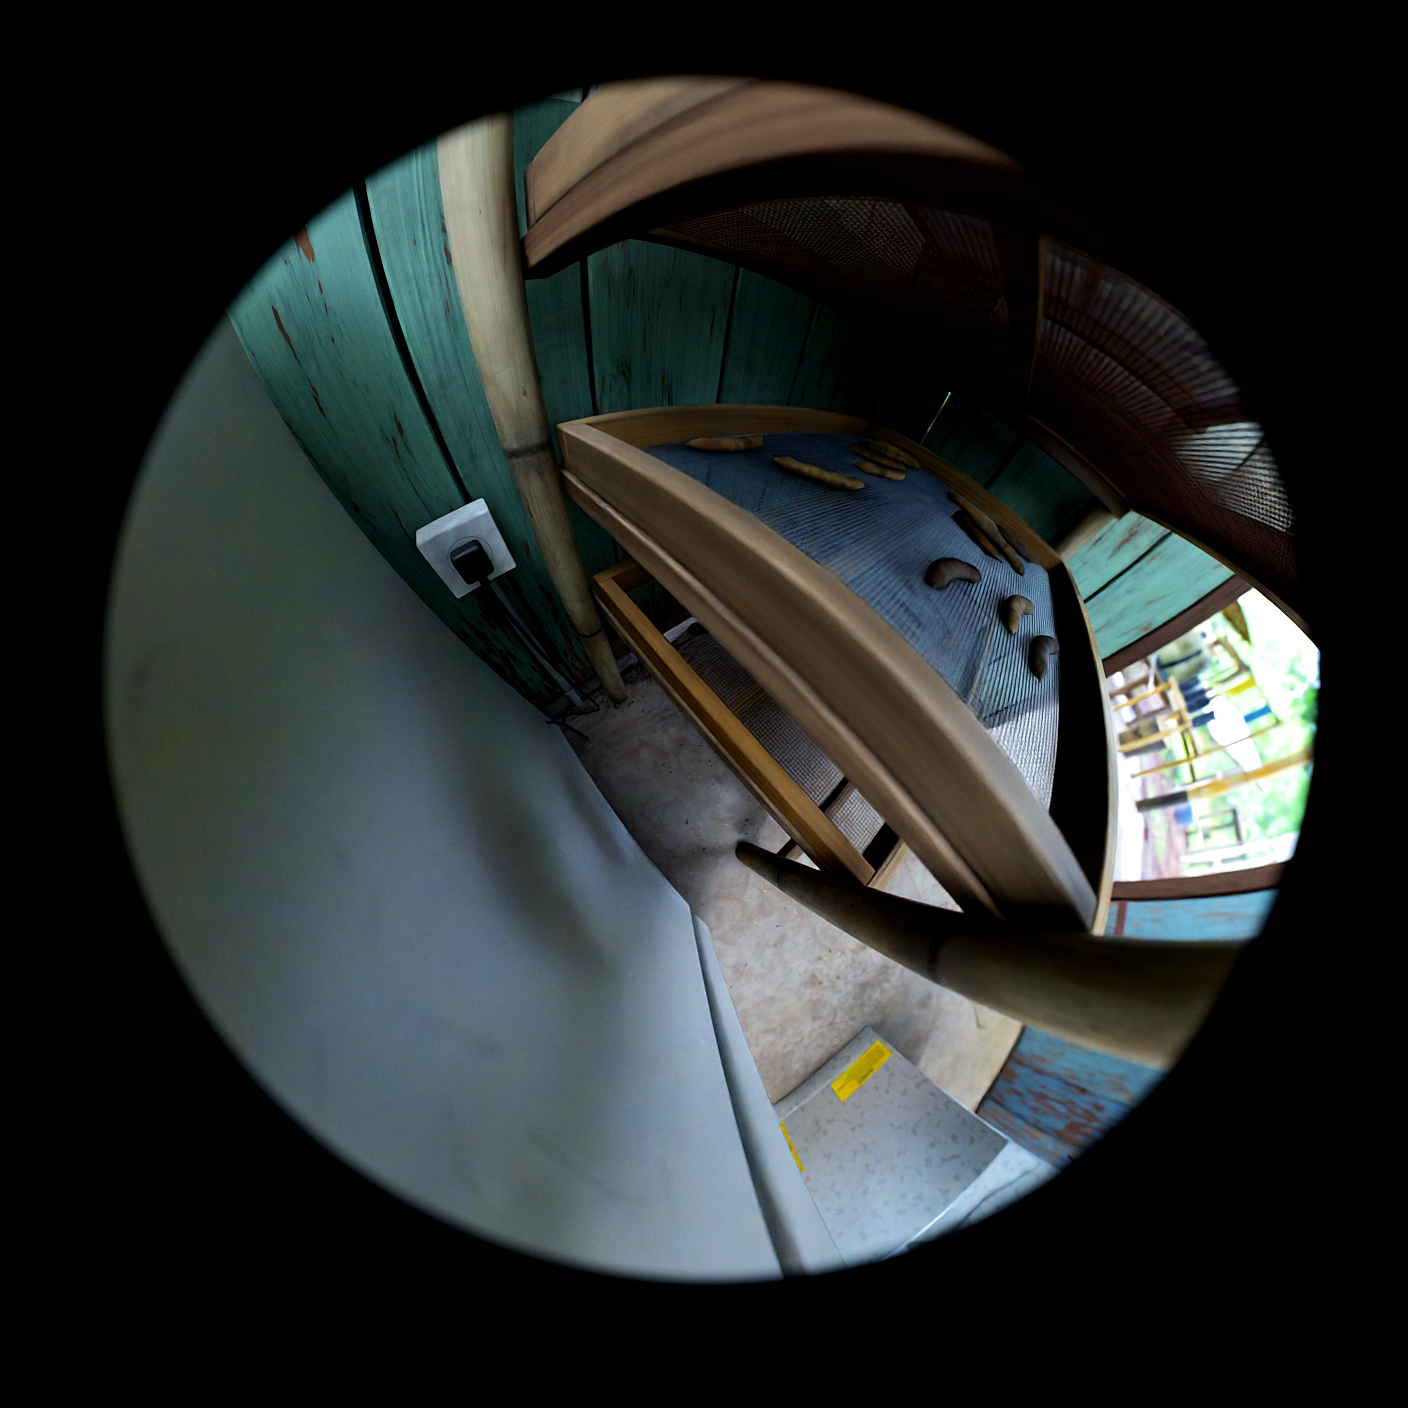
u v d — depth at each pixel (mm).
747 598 134
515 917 101
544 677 537
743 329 223
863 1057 285
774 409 285
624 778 616
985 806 78
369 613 117
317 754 51
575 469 201
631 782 614
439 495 191
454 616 300
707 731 326
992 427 302
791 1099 255
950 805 94
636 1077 62
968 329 96
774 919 501
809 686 138
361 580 116
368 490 134
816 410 333
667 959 204
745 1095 83
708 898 514
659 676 352
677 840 567
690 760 655
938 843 106
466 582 234
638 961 163
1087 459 168
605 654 494
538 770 297
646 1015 111
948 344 153
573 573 312
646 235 70
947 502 326
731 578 135
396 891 54
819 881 241
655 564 182
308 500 67
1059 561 289
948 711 85
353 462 108
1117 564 229
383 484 141
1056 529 309
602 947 144
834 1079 265
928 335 158
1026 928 63
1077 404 80
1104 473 155
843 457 317
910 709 92
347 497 122
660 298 154
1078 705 138
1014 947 58
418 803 93
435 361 101
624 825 567
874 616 101
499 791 180
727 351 246
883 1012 381
